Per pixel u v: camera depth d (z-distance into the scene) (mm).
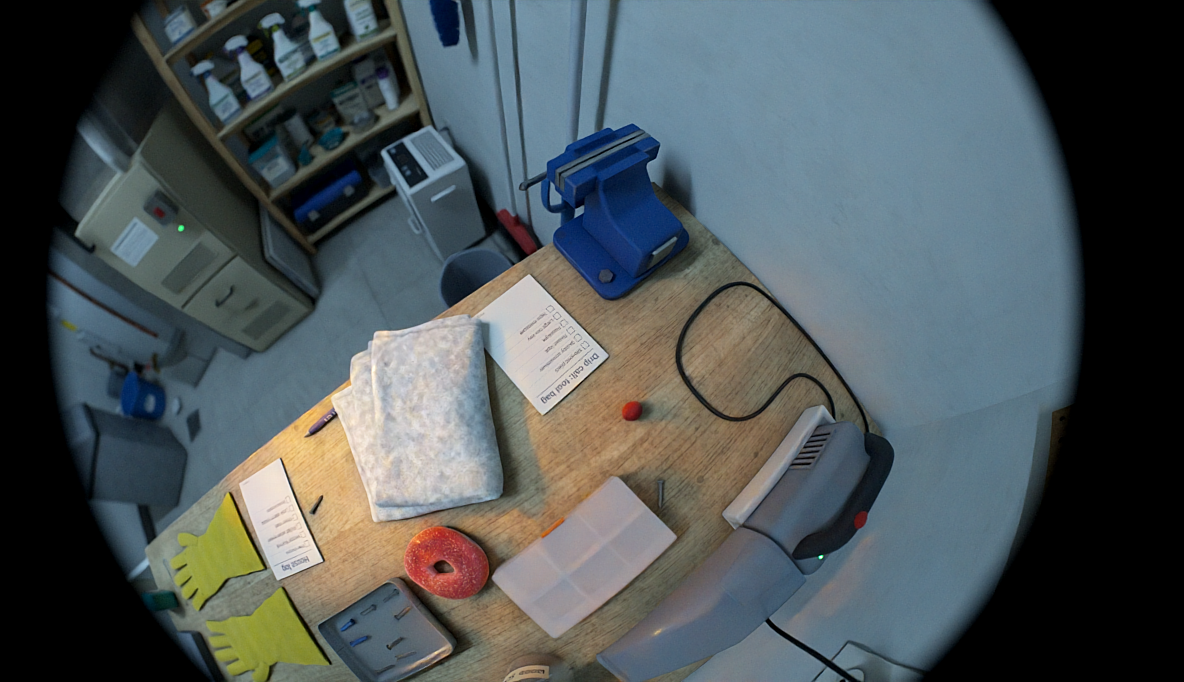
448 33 613
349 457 327
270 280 1051
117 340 589
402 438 314
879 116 193
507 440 350
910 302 253
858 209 267
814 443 293
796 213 344
